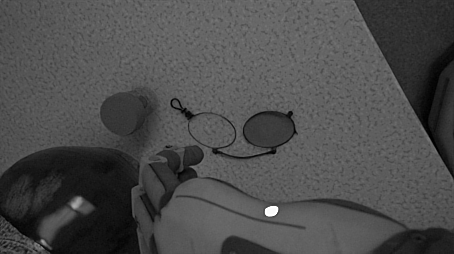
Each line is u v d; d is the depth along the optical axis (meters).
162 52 0.338
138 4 0.327
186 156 0.201
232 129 0.350
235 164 0.363
